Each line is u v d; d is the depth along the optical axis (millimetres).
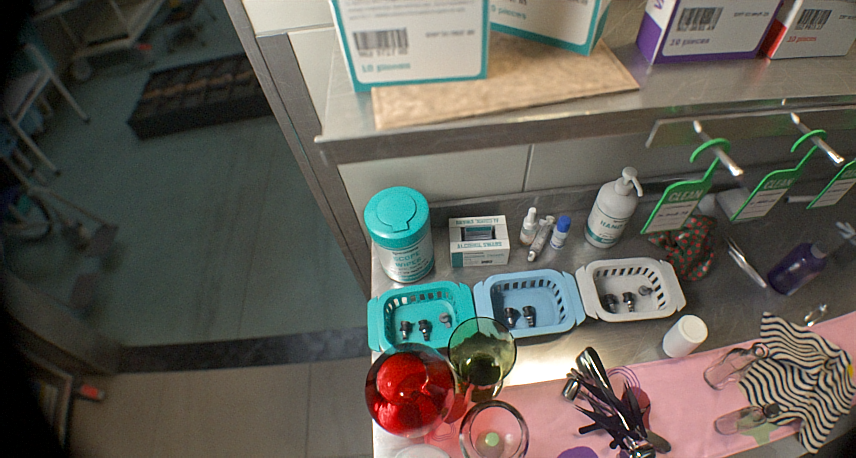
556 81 368
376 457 587
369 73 358
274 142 2234
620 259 732
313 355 1511
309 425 1359
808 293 715
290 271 1737
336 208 773
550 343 688
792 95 342
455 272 776
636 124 347
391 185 742
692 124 346
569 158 743
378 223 646
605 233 756
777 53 391
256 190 2024
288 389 1435
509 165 738
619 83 364
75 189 2076
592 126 343
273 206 1958
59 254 1808
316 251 1795
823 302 701
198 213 1945
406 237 635
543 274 719
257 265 1758
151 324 1590
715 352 661
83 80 2733
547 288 739
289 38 494
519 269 776
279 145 2218
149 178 2103
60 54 2671
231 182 2063
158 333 1566
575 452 581
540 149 714
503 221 772
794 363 607
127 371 1462
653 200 862
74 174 2150
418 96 361
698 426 591
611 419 577
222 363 1492
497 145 347
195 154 2202
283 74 531
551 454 582
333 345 1534
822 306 688
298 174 2081
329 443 1323
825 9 351
